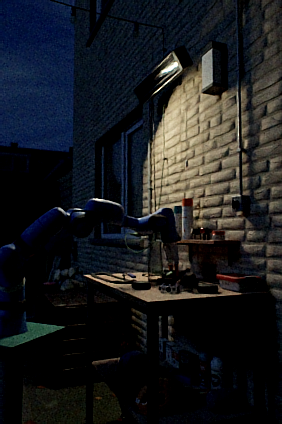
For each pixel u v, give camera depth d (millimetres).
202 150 2049
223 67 1841
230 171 1803
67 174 5578
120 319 2764
